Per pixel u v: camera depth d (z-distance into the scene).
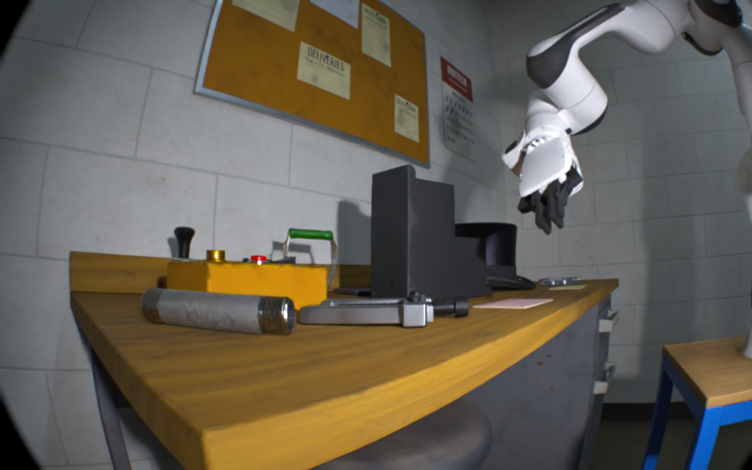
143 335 0.248
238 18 0.804
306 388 0.169
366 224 1.171
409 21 1.421
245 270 0.442
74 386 0.474
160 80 0.670
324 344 0.282
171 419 0.124
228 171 0.813
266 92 0.879
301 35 0.971
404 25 1.386
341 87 1.089
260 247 0.872
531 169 0.591
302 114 0.970
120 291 0.569
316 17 1.017
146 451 0.566
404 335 0.327
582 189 1.822
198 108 0.750
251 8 0.833
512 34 2.102
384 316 0.377
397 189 0.685
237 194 0.830
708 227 1.376
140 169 0.642
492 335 0.312
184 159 0.725
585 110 0.611
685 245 1.454
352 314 0.380
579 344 0.956
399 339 0.308
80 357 0.499
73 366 0.483
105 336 0.225
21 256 0.421
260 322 0.302
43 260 0.462
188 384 0.153
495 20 2.177
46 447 0.378
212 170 0.780
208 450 0.106
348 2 1.131
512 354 0.318
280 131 0.935
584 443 0.920
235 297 0.311
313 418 0.145
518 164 0.680
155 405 0.137
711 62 1.331
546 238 1.928
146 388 0.146
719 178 1.341
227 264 0.425
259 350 0.247
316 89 1.012
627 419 1.516
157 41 0.654
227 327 0.306
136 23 0.604
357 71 1.151
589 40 0.565
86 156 0.543
